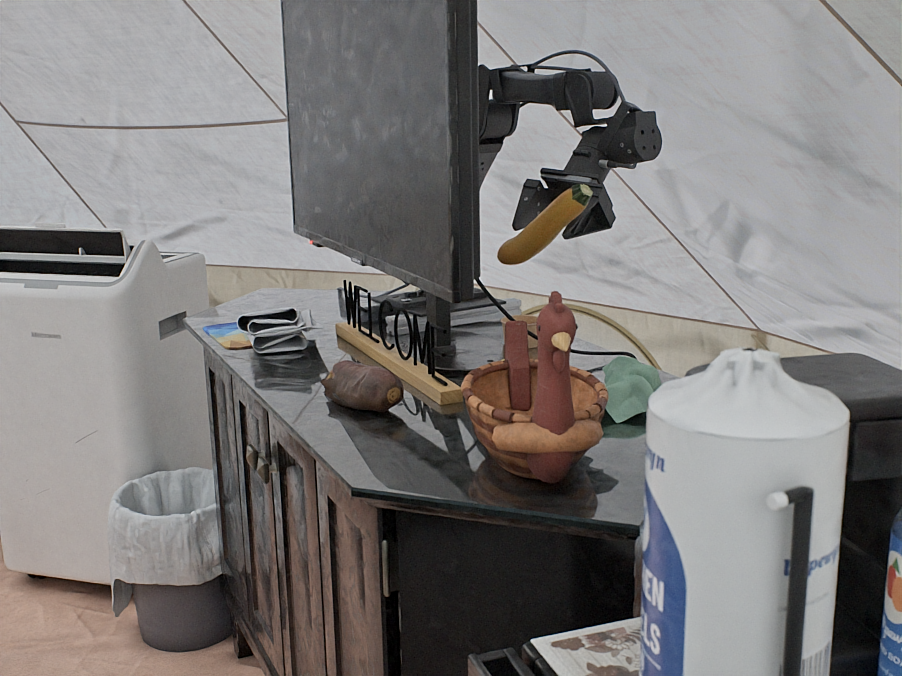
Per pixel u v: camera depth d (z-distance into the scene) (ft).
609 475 3.760
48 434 7.612
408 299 6.200
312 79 5.499
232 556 6.610
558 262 8.742
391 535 3.860
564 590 3.624
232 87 8.448
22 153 10.228
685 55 4.616
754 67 4.339
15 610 7.782
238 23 7.462
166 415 7.733
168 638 7.121
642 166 6.394
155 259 7.479
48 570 7.932
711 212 6.256
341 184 5.248
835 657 2.881
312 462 4.539
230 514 6.501
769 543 2.197
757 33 4.108
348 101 4.994
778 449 2.145
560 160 7.098
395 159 4.501
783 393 2.255
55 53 8.527
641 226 7.474
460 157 3.971
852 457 2.742
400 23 4.265
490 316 6.287
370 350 5.453
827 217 5.146
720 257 7.107
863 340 6.720
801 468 2.164
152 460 7.587
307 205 5.873
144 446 7.508
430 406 4.613
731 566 2.225
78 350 7.350
